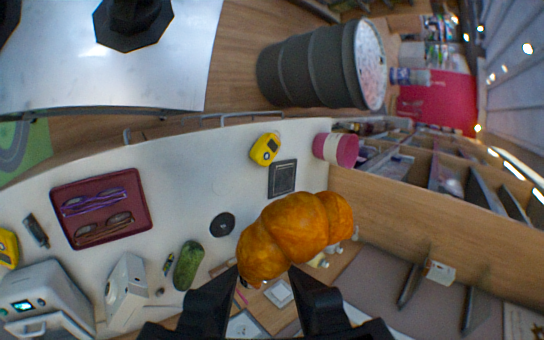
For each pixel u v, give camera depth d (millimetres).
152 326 69
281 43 1181
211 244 432
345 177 667
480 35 1515
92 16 173
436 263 367
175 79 378
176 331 71
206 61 413
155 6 225
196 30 365
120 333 273
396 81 3621
